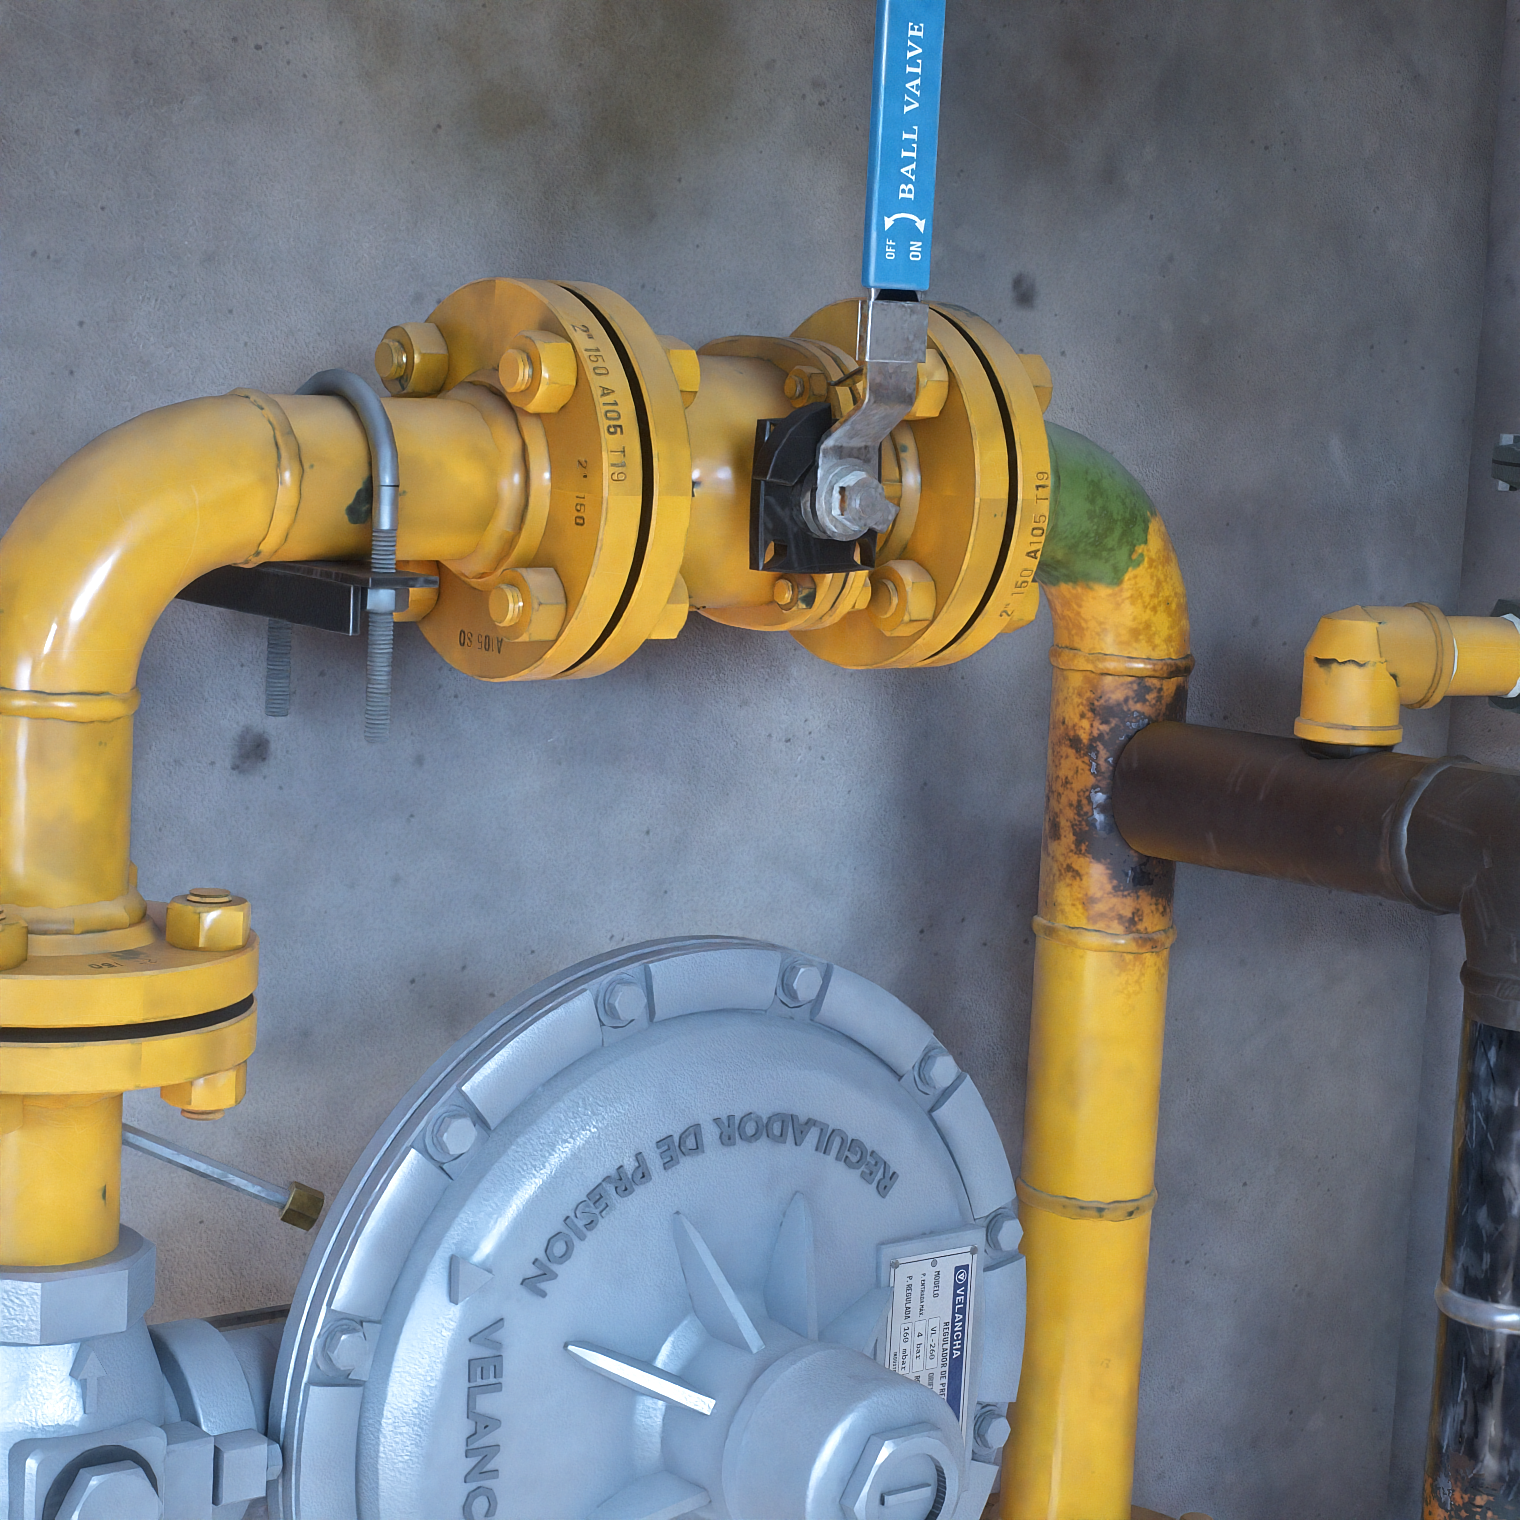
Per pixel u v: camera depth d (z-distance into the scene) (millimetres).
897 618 1346
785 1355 1257
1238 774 1410
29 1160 1168
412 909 1499
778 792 1620
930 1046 1382
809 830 1636
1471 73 1856
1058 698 1489
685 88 1530
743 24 1545
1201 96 1731
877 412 1255
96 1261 1182
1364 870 1358
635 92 1513
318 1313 1218
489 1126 1247
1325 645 1379
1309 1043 1883
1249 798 1401
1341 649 1374
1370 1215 1936
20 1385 1165
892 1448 1214
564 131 1493
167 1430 1202
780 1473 1222
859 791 1652
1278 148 1771
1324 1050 1891
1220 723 1803
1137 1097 1500
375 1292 1224
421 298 1459
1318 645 1382
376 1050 1497
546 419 1245
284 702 1271
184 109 1377
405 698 1482
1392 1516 1977
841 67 1584
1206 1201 1848
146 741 1405
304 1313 1225
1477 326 1888
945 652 1384
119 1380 1183
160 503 1161
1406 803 1335
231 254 1399
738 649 1593
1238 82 1746
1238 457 1784
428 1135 1233
